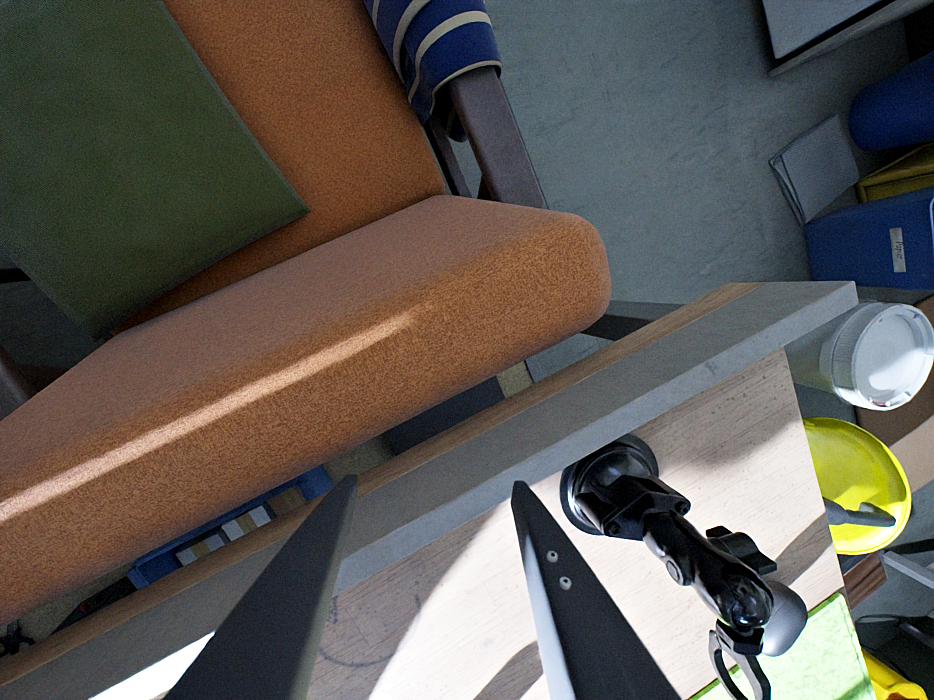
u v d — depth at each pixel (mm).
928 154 1213
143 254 473
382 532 220
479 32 446
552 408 270
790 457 347
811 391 1384
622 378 267
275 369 247
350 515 148
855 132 1240
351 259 411
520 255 269
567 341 1160
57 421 287
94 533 240
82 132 422
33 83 405
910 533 1606
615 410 234
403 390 269
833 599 382
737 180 1197
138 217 456
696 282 1221
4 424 335
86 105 417
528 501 153
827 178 1250
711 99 1140
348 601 281
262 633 98
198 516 262
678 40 1093
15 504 226
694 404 317
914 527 1605
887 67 1249
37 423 301
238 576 242
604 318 492
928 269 1008
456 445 281
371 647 290
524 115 1037
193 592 247
